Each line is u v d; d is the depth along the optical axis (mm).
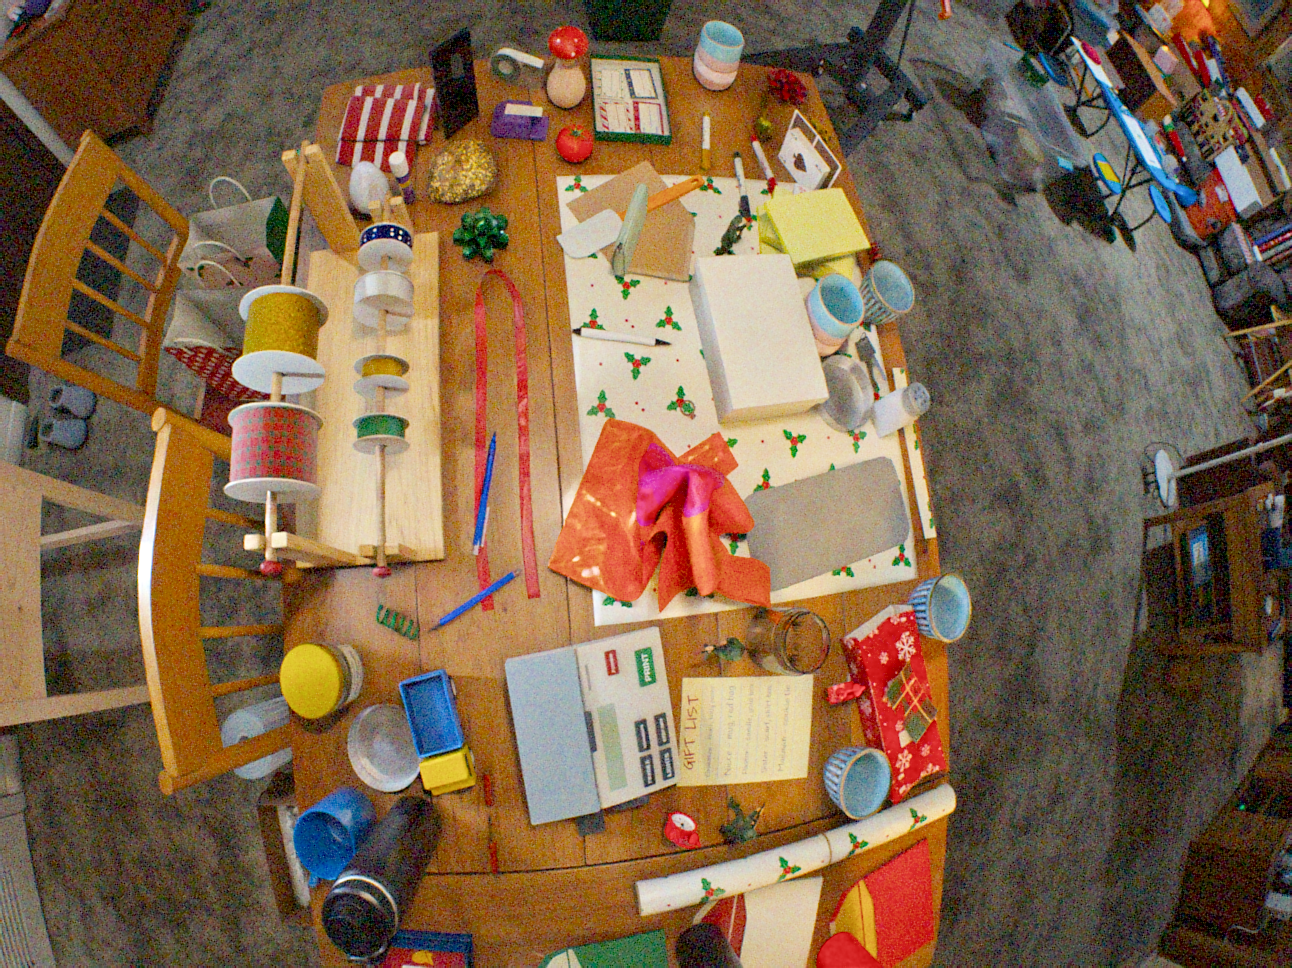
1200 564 1190
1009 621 1385
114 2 1240
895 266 657
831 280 637
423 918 587
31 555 791
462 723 631
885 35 1328
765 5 1818
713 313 645
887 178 1656
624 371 703
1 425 1362
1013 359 1543
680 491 616
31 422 1485
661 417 693
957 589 592
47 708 762
